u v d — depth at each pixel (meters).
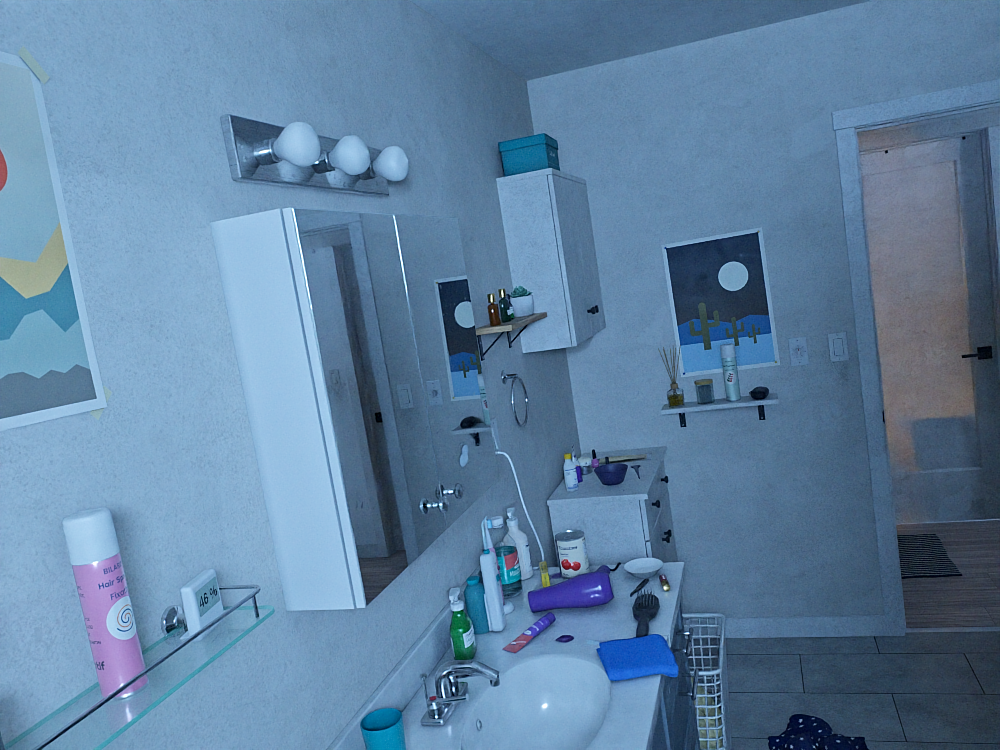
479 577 2.036
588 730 1.772
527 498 2.790
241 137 1.385
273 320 1.308
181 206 1.252
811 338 3.278
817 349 3.278
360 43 1.926
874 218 4.326
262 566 1.345
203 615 1.070
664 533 3.243
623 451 3.525
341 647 1.549
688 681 2.288
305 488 1.343
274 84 1.545
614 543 2.932
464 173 2.539
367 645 1.644
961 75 2.982
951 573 3.827
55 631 0.956
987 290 4.223
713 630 3.581
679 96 3.271
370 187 1.840
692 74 3.243
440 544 2.046
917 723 2.768
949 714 2.790
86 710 0.836
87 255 1.065
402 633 1.795
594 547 2.956
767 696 3.071
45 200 1.009
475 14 2.470
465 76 2.657
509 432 2.681
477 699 1.719
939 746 2.633
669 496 3.551
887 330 4.398
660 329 3.444
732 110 3.223
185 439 1.203
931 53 2.997
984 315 4.246
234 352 1.337
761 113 3.195
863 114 3.077
